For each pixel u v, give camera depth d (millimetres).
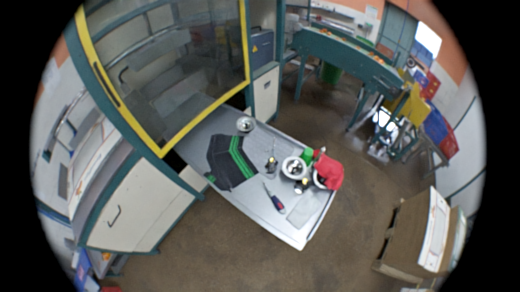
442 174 894
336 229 1056
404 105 957
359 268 801
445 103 1312
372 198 1163
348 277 775
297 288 797
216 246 1028
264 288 818
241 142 886
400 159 1373
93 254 460
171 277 813
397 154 1264
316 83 2204
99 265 420
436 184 993
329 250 960
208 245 1029
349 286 715
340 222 1086
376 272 718
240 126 896
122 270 701
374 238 935
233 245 1037
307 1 1236
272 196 685
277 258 968
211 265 930
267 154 841
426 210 511
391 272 576
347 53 975
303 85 2156
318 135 1607
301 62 1385
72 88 338
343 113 1810
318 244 1004
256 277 879
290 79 2252
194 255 969
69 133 445
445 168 843
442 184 829
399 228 760
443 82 1069
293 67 2514
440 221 361
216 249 1013
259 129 941
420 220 531
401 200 961
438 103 1576
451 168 678
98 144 463
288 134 1623
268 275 886
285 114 1797
